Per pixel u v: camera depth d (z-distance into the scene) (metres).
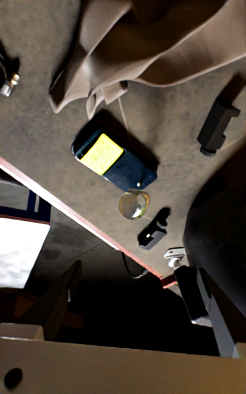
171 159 0.367
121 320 3.386
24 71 0.250
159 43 0.216
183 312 3.636
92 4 0.200
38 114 0.283
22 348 0.095
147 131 0.325
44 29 0.229
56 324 0.142
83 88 0.267
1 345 0.096
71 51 0.245
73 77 0.231
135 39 0.218
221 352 0.132
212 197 0.393
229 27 0.240
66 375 0.086
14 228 0.672
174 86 0.290
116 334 3.763
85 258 2.158
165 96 0.296
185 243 0.432
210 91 0.303
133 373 0.087
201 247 0.373
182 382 0.084
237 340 0.117
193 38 0.249
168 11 0.231
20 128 0.290
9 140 0.298
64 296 0.156
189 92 0.299
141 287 2.778
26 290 1.963
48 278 2.273
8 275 0.823
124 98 0.289
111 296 2.795
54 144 0.313
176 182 0.402
